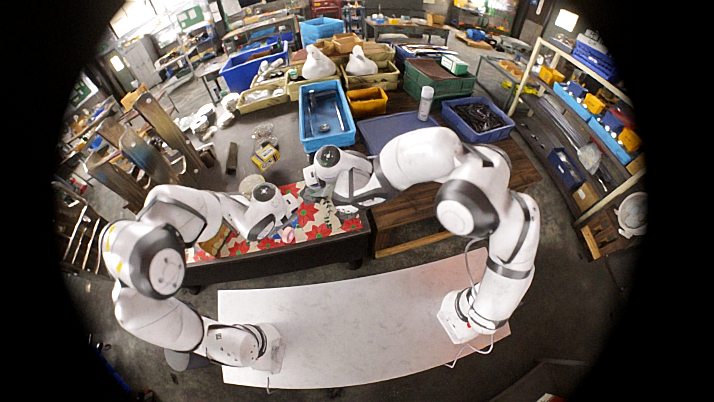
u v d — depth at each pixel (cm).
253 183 112.2
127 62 384.3
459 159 35.1
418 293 76.9
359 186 63.2
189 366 87.0
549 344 94.9
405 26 234.6
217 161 128.2
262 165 110.4
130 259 17.7
